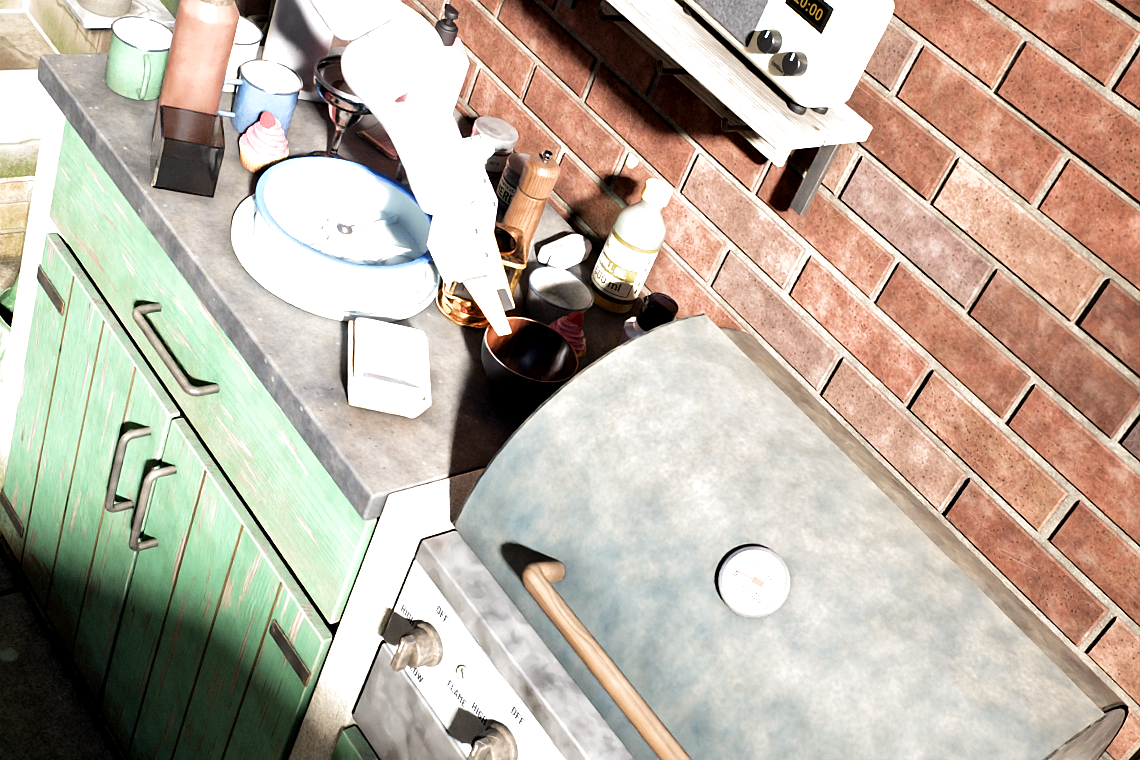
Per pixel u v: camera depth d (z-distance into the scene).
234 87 2.109
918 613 1.358
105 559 2.164
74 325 2.107
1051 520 1.683
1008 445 1.703
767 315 1.941
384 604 1.637
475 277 1.629
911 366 1.786
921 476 1.801
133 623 2.128
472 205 1.607
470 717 1.540
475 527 1.553
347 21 1.515
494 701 1.504
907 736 1.289
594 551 1.455
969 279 1.704
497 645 1.484
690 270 2.035
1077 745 1.325
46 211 2.133
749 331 1.974
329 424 1.646
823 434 1.511
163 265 1.875
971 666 1.327
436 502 1.610
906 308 1.777
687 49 1.717
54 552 2.306
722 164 1.953
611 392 1.512
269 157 1.962
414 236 1.949
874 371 1.828
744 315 1.971
